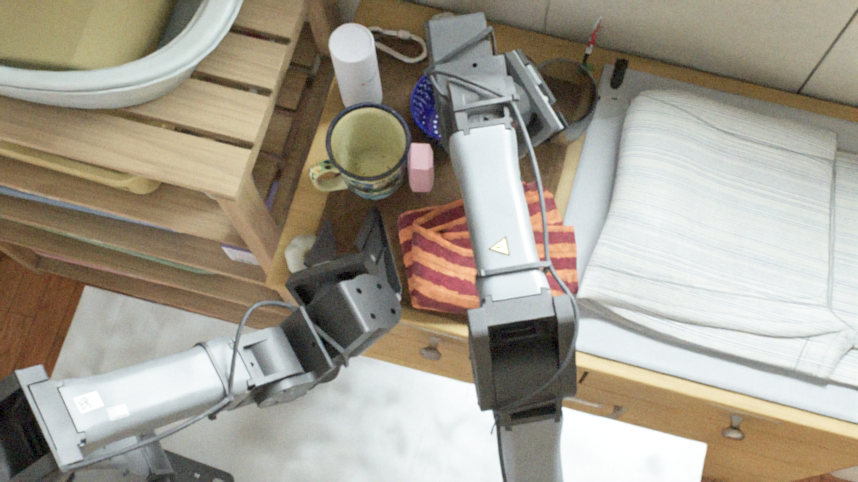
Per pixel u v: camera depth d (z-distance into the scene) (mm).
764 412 1264
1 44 1266
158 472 1118
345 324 1031
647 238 1261
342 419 1277
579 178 1347
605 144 1360
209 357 975
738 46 1323
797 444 1444
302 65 1551
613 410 1530
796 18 1231
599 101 1378
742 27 1280
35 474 843
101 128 1270
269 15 1310
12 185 1502
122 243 1705
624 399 1469
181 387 944
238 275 1687
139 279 2143
